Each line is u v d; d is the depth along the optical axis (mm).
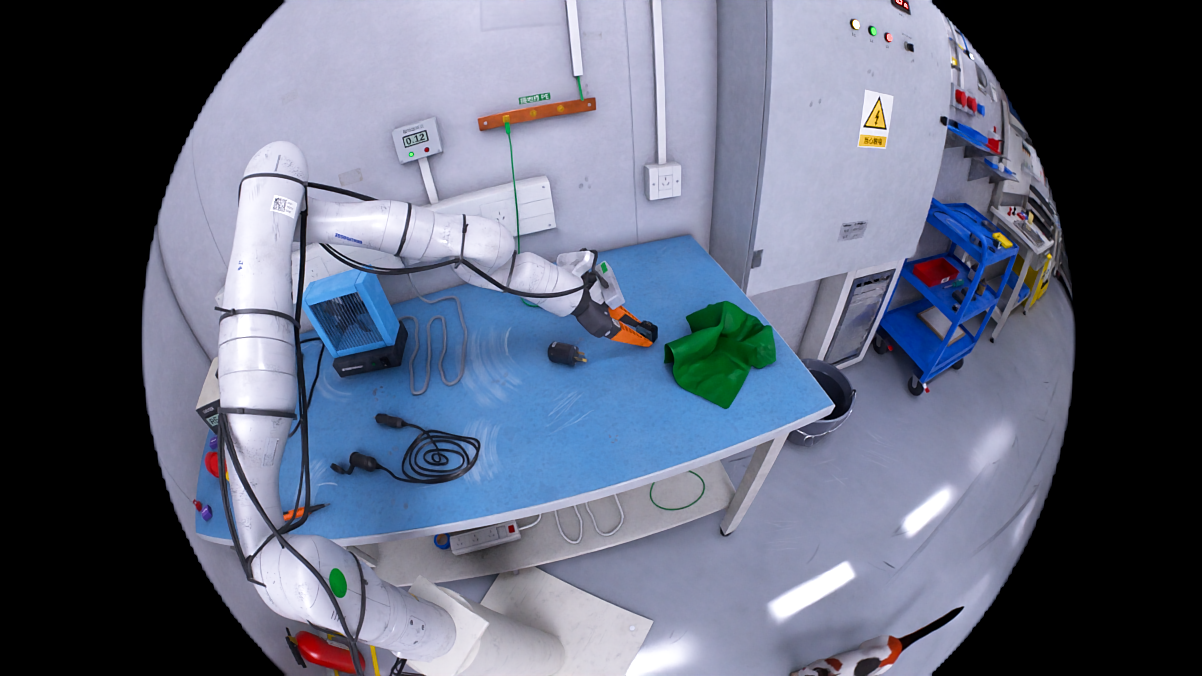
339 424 684
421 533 538
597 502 1141
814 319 1522
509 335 843
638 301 895
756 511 1274
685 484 1162
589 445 635
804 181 833
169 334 605
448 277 991
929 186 950
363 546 700
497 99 737
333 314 721
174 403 587
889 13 530
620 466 603
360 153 708
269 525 216
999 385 1462
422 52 613
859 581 1003
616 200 988
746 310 849
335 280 684
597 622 1030
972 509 1047
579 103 771
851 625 892
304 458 303
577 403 700
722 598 1061
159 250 505
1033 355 1544
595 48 714
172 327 626
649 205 1023
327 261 790
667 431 644
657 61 752
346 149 688
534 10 622
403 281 954
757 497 1313
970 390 1487
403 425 665
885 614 879
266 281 274
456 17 584
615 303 641
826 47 604
